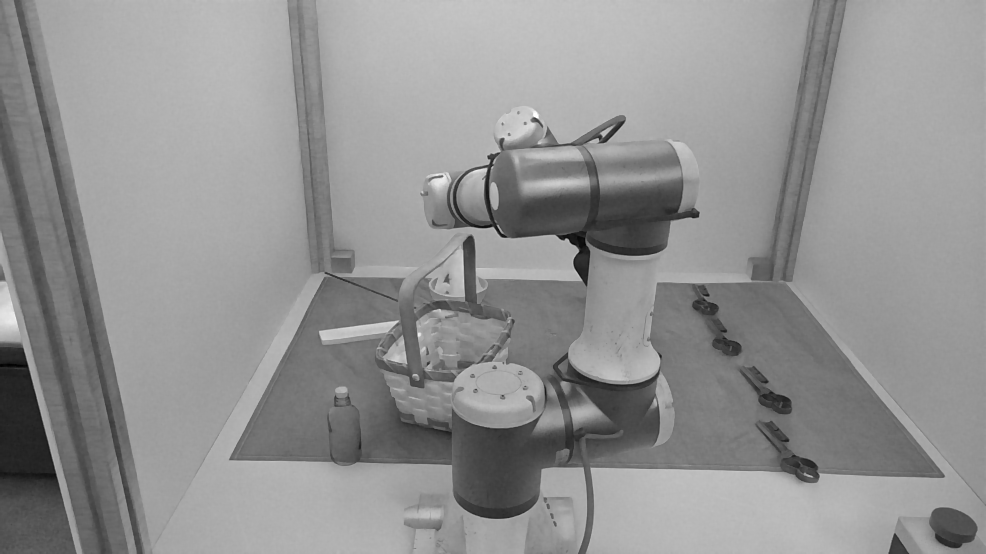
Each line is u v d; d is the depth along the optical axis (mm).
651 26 1353
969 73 956
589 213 636
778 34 1355
